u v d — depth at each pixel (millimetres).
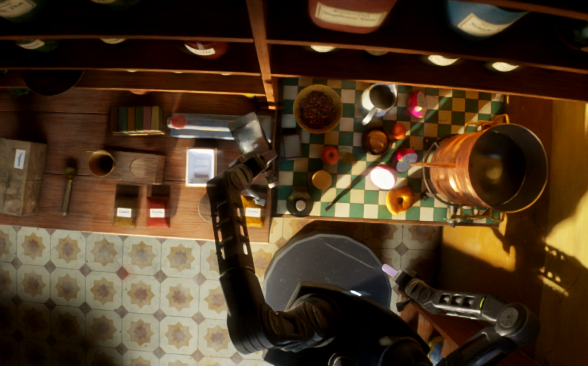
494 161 1381
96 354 2412
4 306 2396
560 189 1346
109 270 2413
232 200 1105
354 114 1742
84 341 2410
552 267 1361
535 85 999
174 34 730
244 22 733
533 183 1340
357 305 1460
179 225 1586
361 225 2447
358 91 1741
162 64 977
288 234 2437
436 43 741
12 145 1450
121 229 1581
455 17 695
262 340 959
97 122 1577
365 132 1738
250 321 965
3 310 2396
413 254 2455
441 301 1425
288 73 985
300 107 1716
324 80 1738
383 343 1432
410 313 2355
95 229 1579
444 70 993
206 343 2428
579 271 1217
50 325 2404
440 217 1752
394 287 2453
